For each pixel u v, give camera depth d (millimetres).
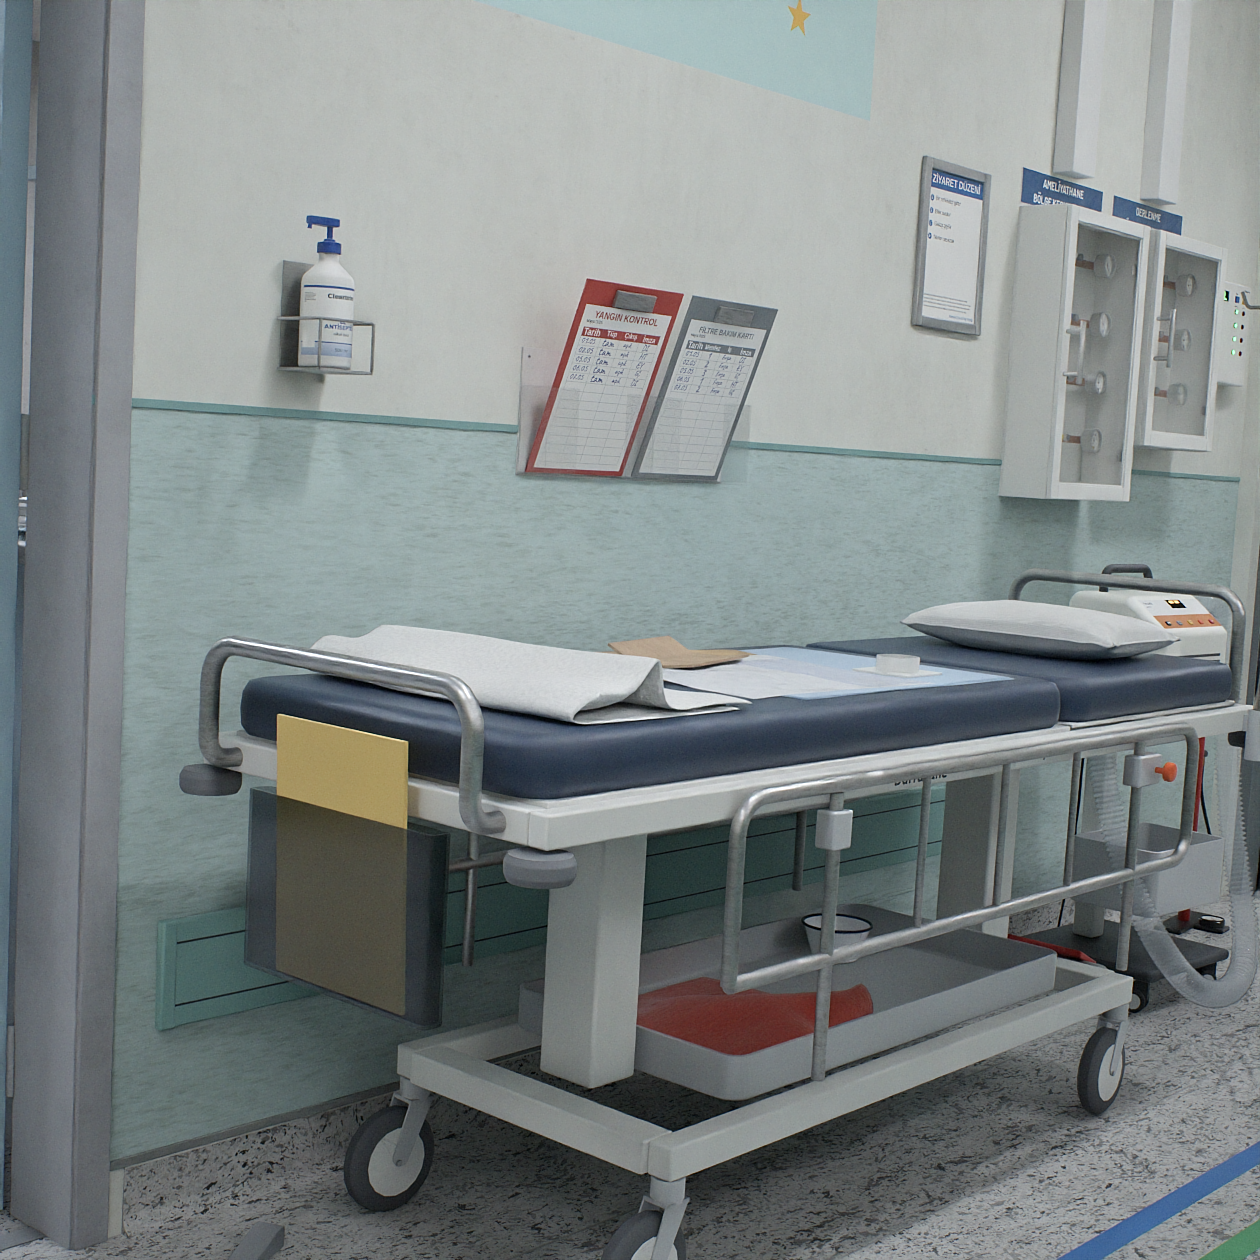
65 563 2380
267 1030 2644
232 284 2468
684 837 3282
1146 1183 2883
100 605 2360
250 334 2498
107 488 2349
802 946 3263
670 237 3112
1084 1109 3210
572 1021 2502
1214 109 4570
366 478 2675
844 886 3704
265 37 2465
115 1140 2470
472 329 2799
